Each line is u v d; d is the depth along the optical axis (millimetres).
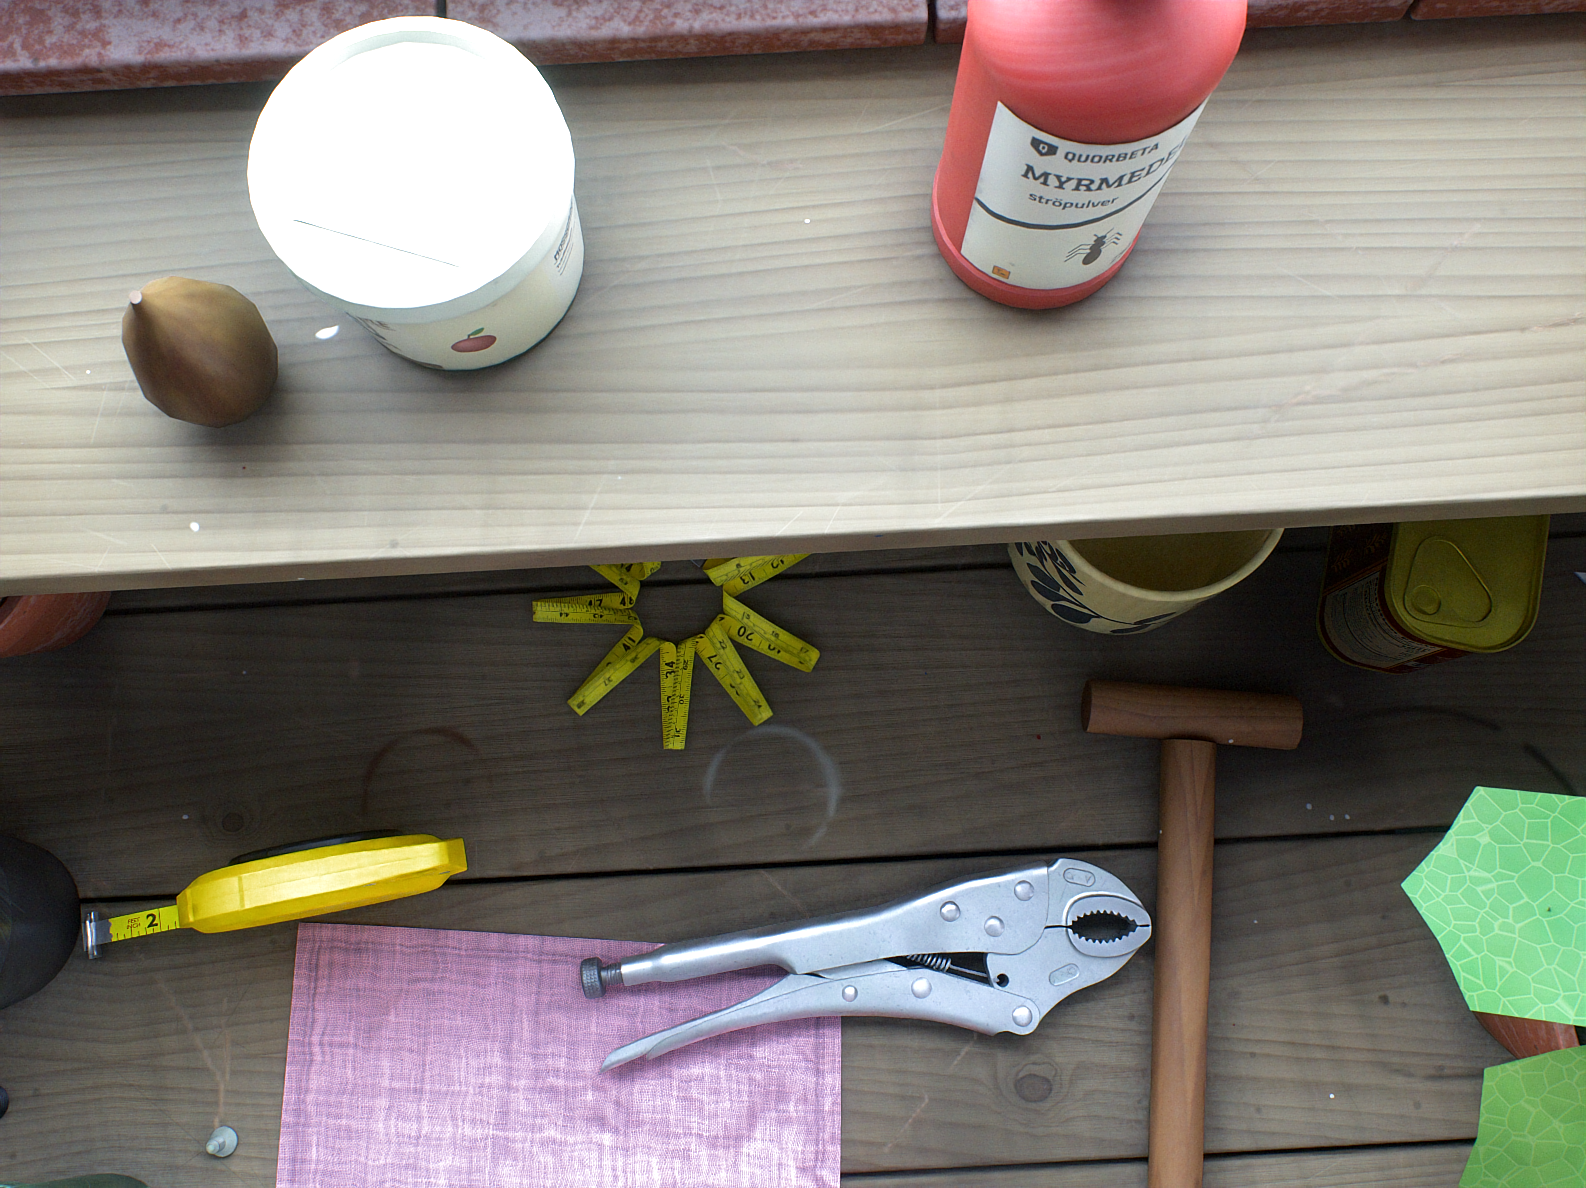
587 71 403
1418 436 377
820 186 394
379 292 323
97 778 578
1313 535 594
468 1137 545
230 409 359
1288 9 384
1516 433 377
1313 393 380
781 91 401
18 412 383
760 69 402
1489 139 395
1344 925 560
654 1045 538
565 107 401
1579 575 587
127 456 380
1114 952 543
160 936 564
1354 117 397
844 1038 553
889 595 591
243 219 394
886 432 379
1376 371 381
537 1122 546
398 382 383
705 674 585
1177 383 381
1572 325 383
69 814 575
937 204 378
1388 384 380
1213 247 389
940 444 378
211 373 349
